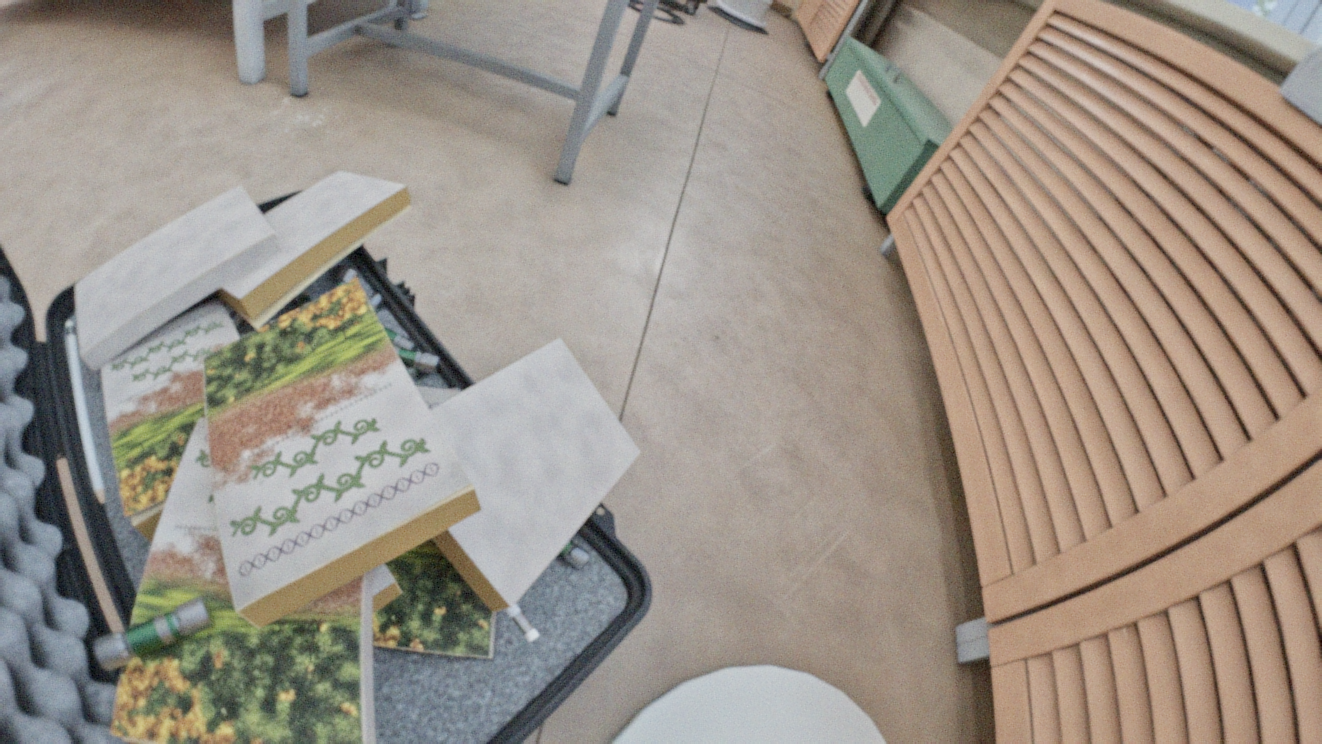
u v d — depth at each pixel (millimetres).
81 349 218
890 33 2141
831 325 842
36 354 215
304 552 157
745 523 545
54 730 78
